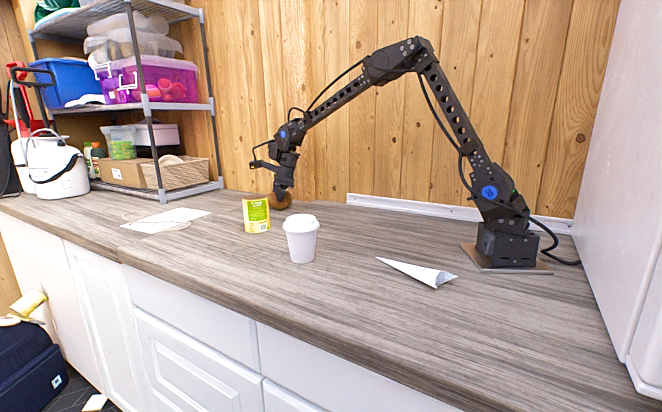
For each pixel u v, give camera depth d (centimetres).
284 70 118.5
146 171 133.4
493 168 64.1
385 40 96.1
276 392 63.6
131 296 89.8
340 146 113.9
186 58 145.7
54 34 159.3
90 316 115.2
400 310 52.2
